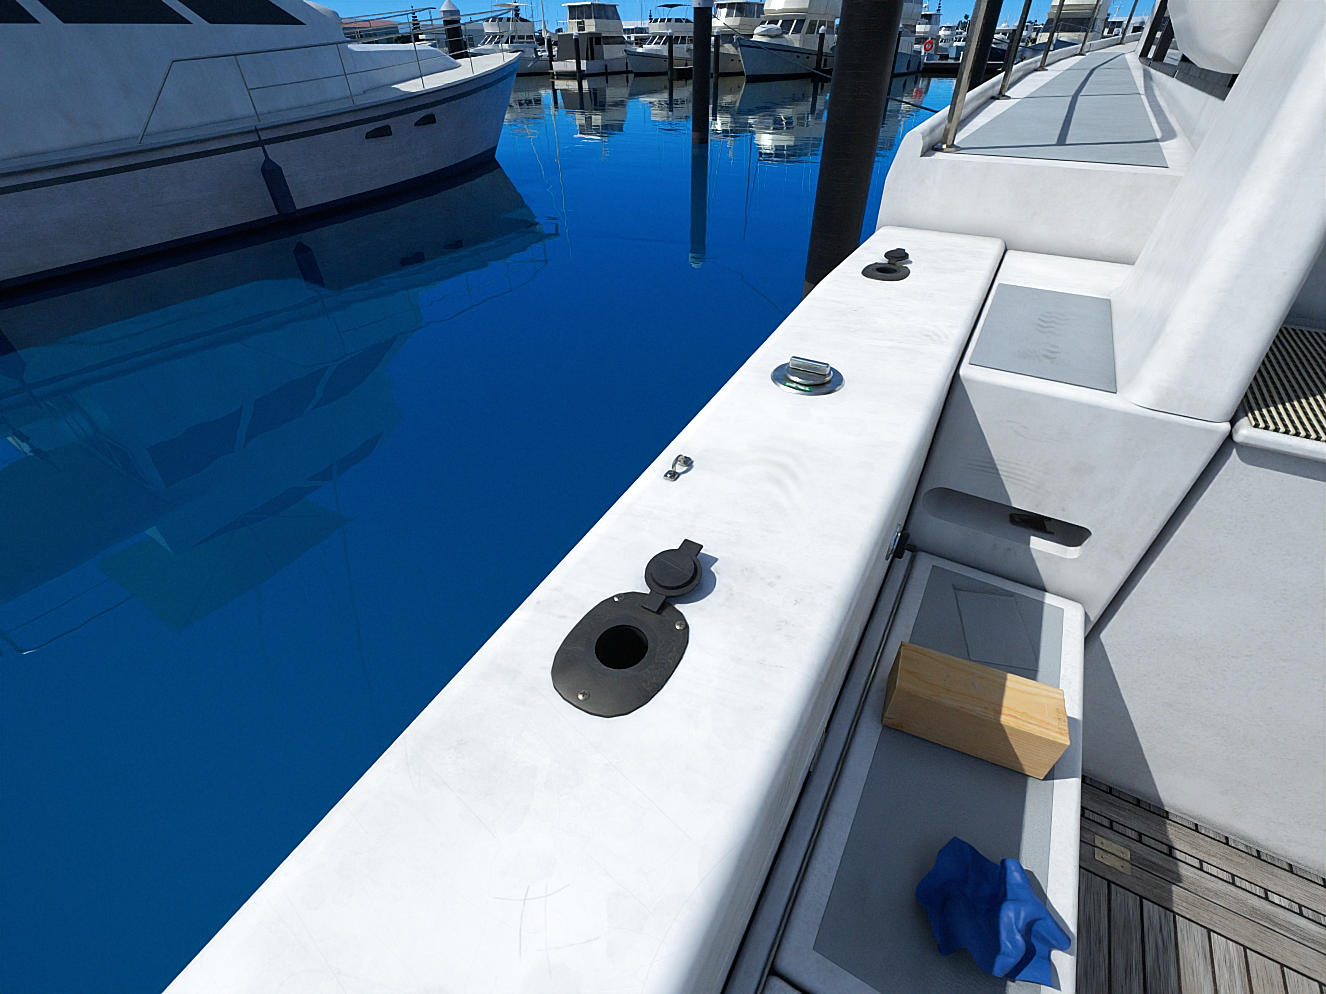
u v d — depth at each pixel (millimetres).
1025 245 1380
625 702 421
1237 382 738
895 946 611
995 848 685
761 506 602
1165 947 988
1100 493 879
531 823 359
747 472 650
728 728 408
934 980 588
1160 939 997
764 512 594
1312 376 846
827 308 1044
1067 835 695
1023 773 754
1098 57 3744
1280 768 989
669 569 506
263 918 321
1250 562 840
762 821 372
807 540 560
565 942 311
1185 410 770
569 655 454
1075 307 1081
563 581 522
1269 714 948
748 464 662
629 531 574
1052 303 1098
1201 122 1406
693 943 313
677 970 303
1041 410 858
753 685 435
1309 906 1029
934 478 1006
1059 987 582
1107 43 4536
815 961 603
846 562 536
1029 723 714
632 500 614
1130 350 884
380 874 338
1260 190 689
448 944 311
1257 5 874
